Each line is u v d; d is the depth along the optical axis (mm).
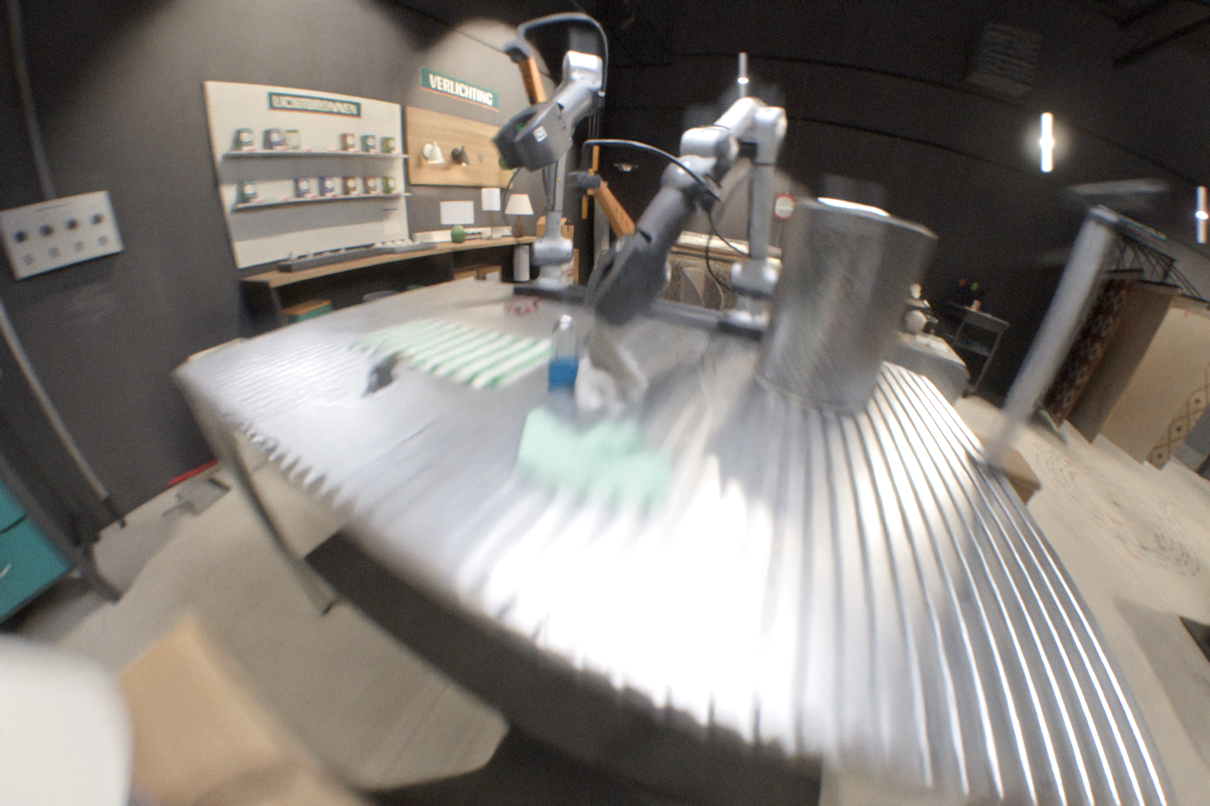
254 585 1100
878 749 177
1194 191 1507
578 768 804
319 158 1632
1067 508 1789
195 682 288
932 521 355
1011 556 307
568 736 695
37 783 67
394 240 2343
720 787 612
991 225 2965
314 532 1357
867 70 2343
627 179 4526
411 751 784
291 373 567
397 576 994
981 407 3225
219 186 1246
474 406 499
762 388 624
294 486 1567
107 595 840
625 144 407
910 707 200
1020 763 148
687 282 2682
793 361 568
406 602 928
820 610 264
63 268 772
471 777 756
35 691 97
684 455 435
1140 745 124
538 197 3647
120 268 982
